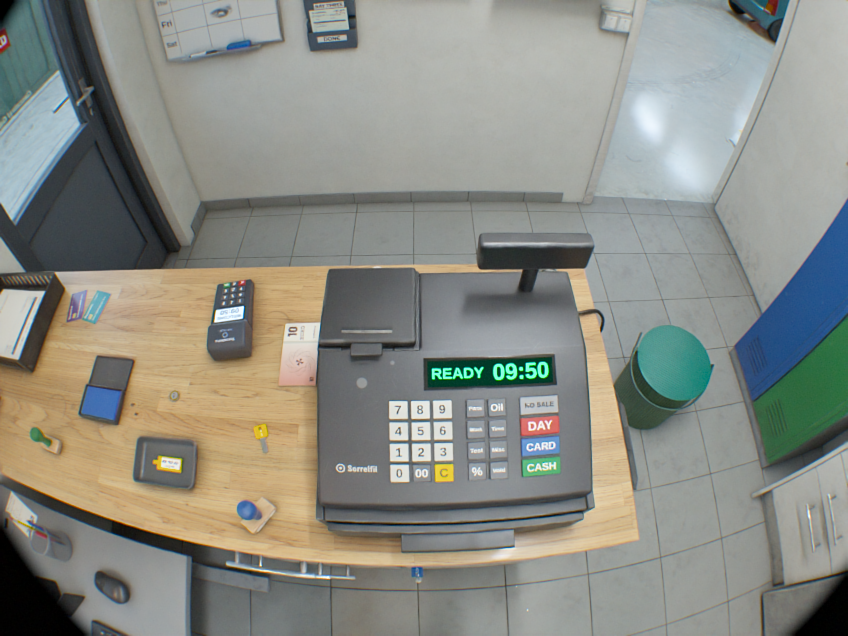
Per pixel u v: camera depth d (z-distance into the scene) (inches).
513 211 94.77
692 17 217.28
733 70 164.86
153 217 77.62
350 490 20.30
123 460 24.34
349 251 86.92
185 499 23.41
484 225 91.96
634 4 60.52
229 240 88.36
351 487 20.36
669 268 86.15
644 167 107.28
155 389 28.17
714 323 77.66
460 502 20.30
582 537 23.12
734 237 89.80
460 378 22.30
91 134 55.39
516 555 22.59
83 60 48.28
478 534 21.02
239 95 72.74
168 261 84.33
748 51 192.08
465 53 69.71
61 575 22.68
